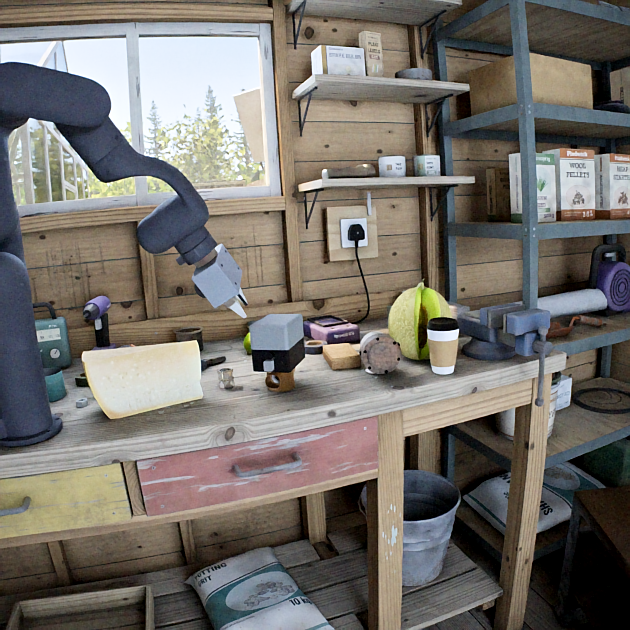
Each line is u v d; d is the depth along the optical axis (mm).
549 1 1162
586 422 1572
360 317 1542
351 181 1276
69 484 762
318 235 1529
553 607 1322
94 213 1271
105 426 826
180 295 1424
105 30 1229
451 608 1182
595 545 1565
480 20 1358
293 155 1423
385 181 1306
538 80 1268
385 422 963
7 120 692
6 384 737
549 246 1838
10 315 728
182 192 855
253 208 1408
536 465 1128
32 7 1168
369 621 1105
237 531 1586
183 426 818
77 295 1327
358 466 932
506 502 1615
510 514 1187
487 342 1075
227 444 829
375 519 1011
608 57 1674
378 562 1018
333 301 1506
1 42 1157
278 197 1426
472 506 1721
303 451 889
